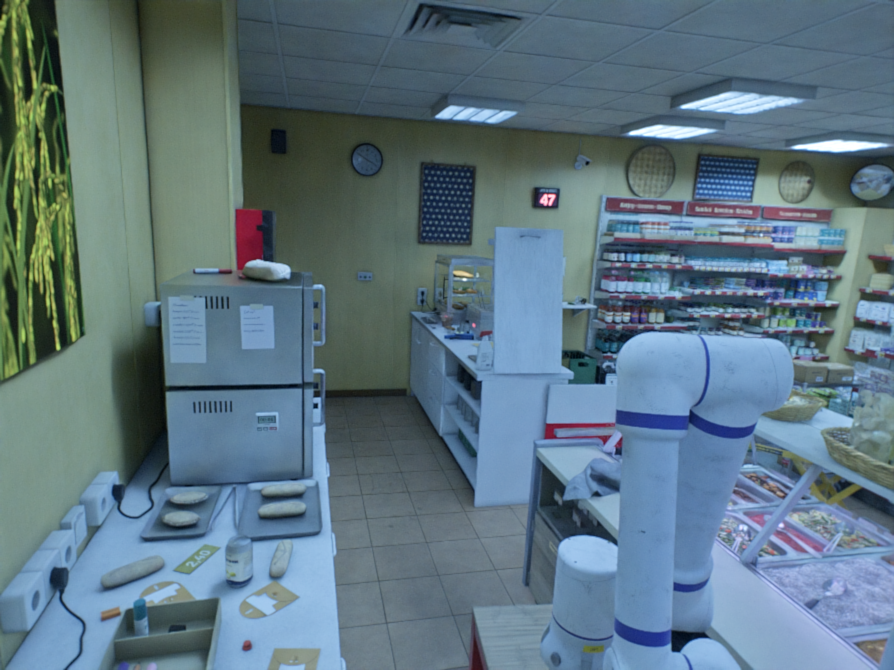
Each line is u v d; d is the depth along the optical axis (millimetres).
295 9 2704
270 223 2445
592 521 2424
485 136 5650
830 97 3936
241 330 1847
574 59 3281
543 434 3750
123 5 1940
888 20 2529
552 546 2490
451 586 2929
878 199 6648
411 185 5593
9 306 1138
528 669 1368
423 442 4798
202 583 1450
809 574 1889
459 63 3479
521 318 3578
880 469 1507
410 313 5848
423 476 4163
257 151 5225
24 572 1228
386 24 2845
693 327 6263
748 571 1755
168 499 1852
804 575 1893
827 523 2253
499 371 3560
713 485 1120
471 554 3218
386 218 5607
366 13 2707
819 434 1898
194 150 2238
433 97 4471
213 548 1597
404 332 5893
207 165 2259
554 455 2562
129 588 1421
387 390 5973
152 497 1866
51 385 1375
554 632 1380
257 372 1890
